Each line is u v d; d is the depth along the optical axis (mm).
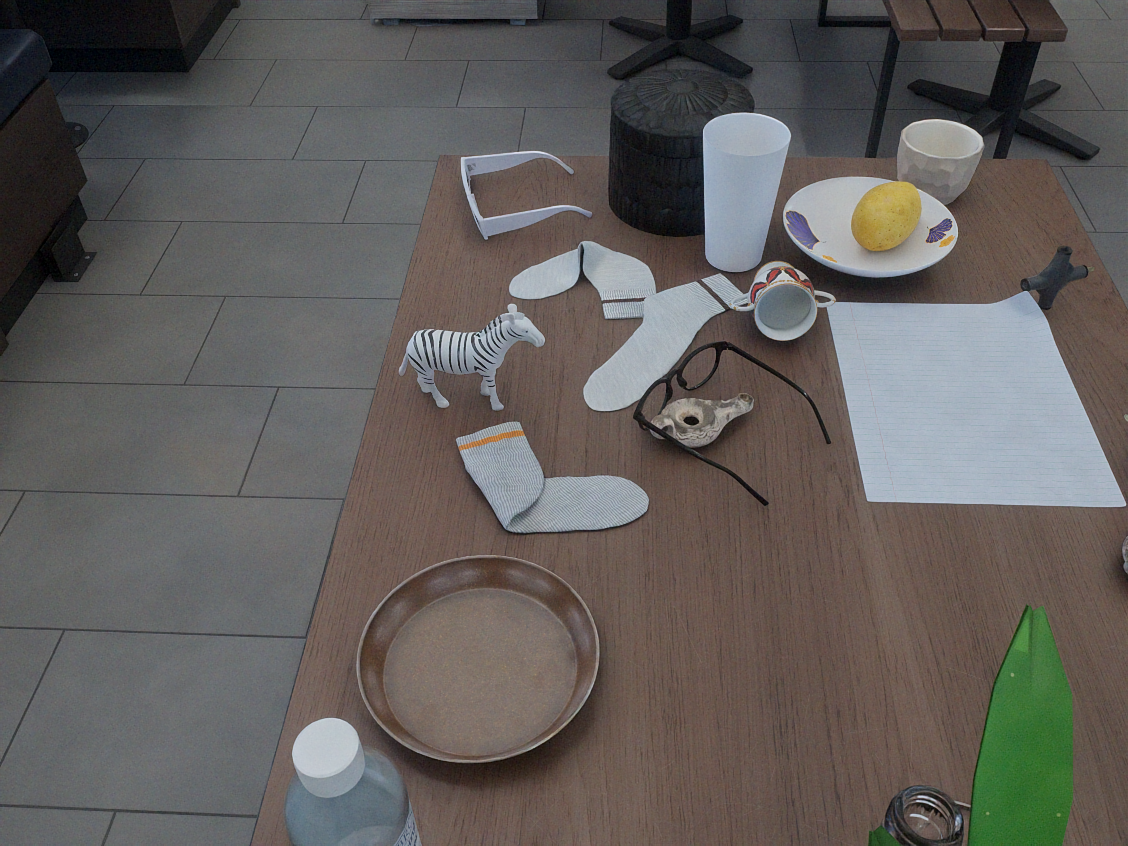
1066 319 1065
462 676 772
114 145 2912
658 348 1043
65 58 3221
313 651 798
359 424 2078
